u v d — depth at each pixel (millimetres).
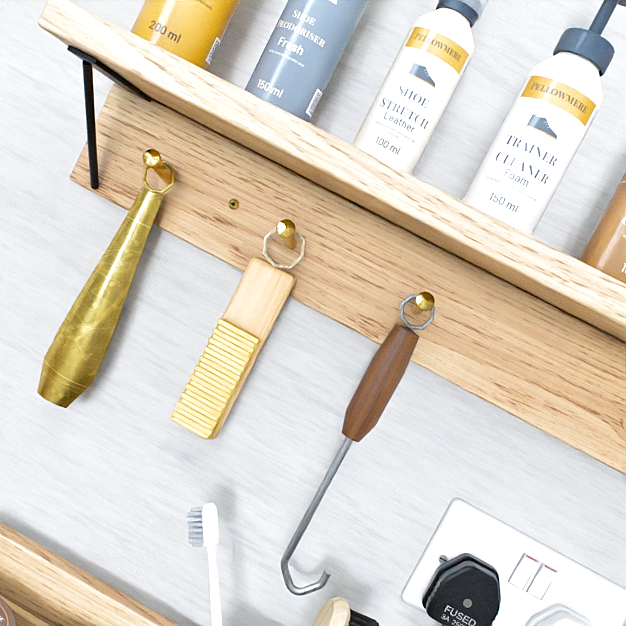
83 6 557
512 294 515
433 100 446
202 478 563
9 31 565
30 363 575
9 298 574
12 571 546
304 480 554
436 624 548
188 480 565
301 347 550
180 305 559
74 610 541
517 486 537
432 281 521
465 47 445
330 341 547
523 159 438
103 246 564
